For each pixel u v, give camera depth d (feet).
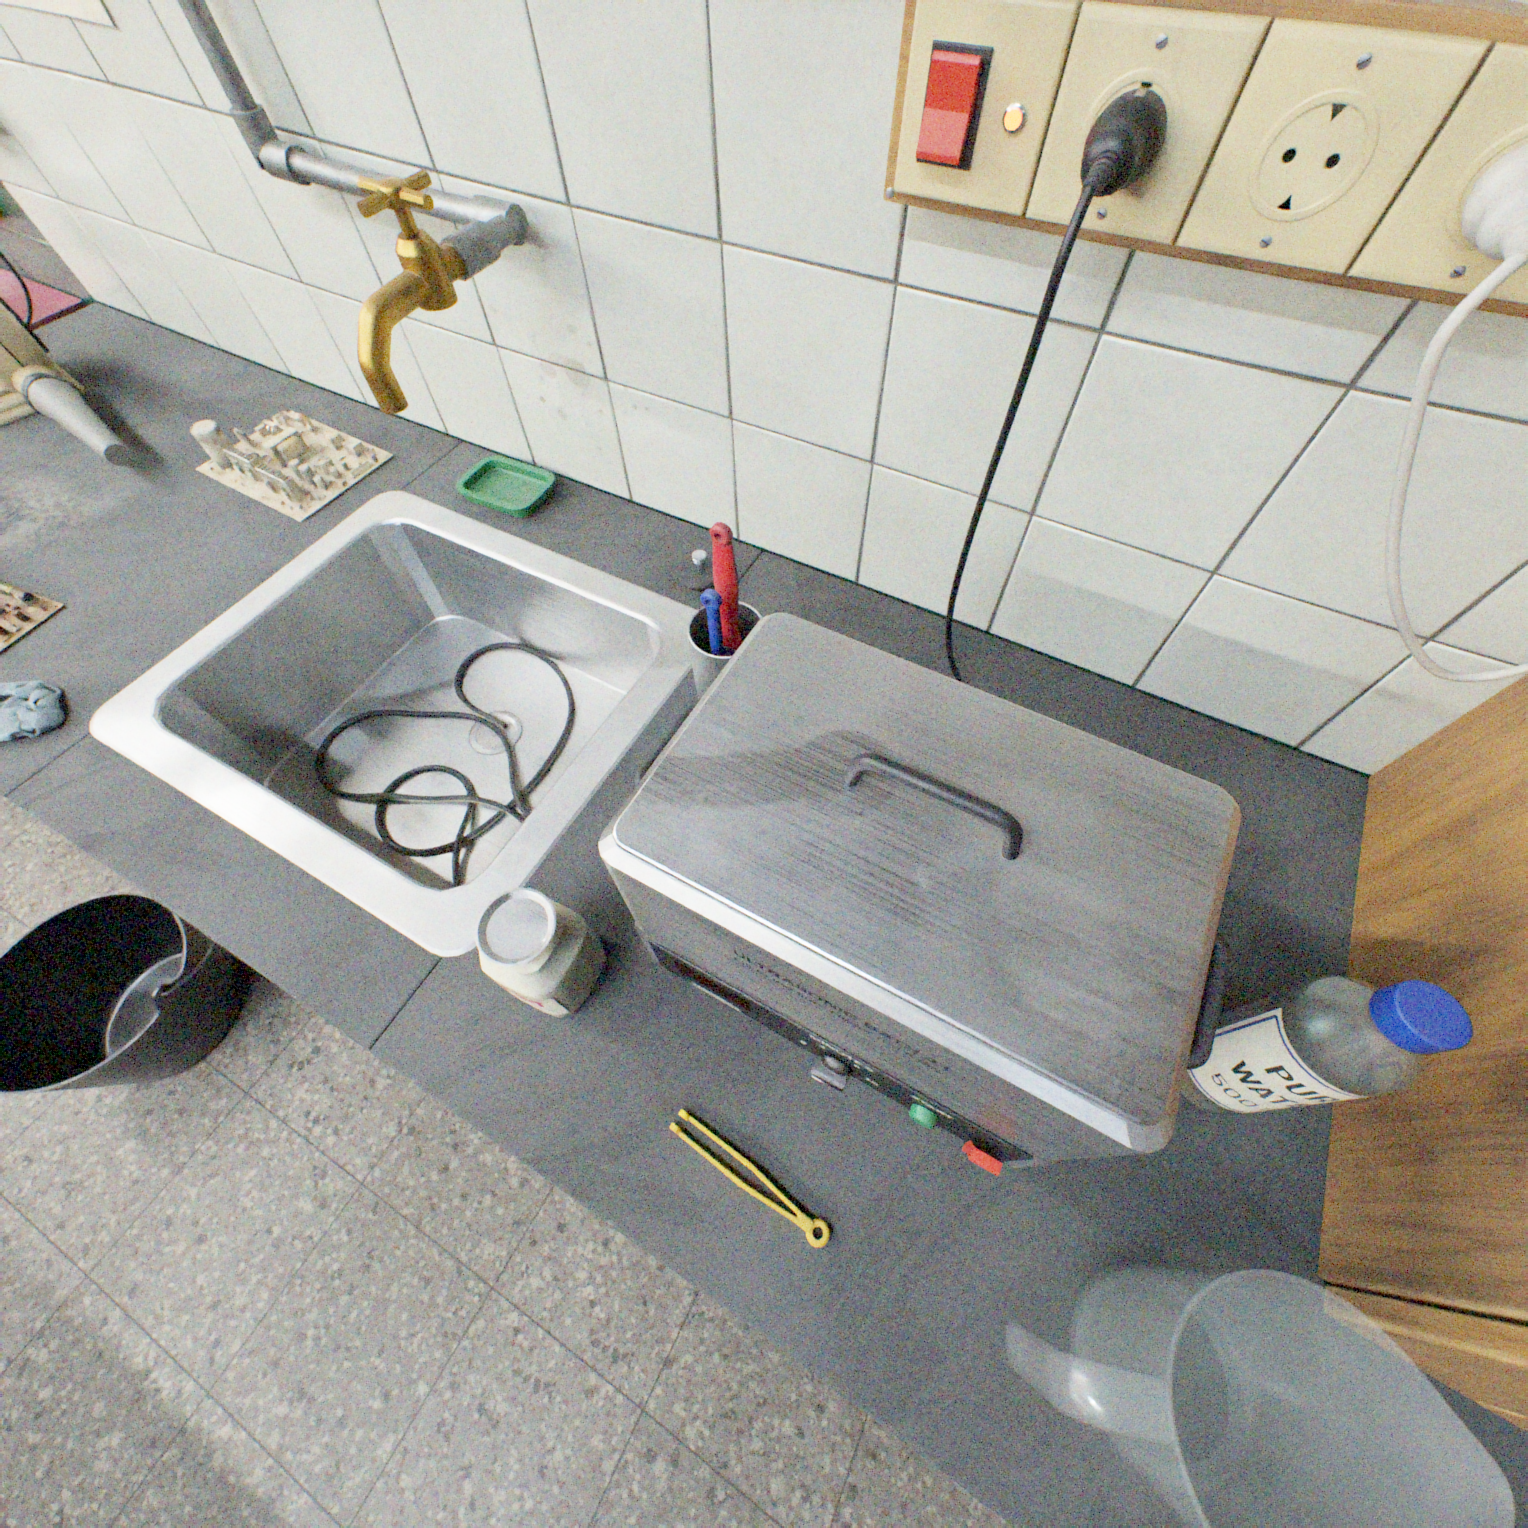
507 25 1.662
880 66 1.376
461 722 2.885
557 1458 3.382
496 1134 1.603
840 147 1.508
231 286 2.991
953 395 1.801
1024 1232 1.489
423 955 1.825
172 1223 3.912
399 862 2.558
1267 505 1.634
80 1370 3.604
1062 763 1.243
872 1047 1.281
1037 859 1.148
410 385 2.898
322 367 3.115
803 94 1.470
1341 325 1.335
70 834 2.032
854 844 1.168
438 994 1.771
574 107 1.721
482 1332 3.628
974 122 1.276
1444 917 1.536
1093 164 1.109
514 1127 1.610
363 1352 3.601
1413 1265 1.258
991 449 1.863
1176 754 2.111
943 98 1.254
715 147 1.636
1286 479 1.574
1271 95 1.090
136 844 2.011
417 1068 1.680
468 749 2.814
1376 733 1.943
